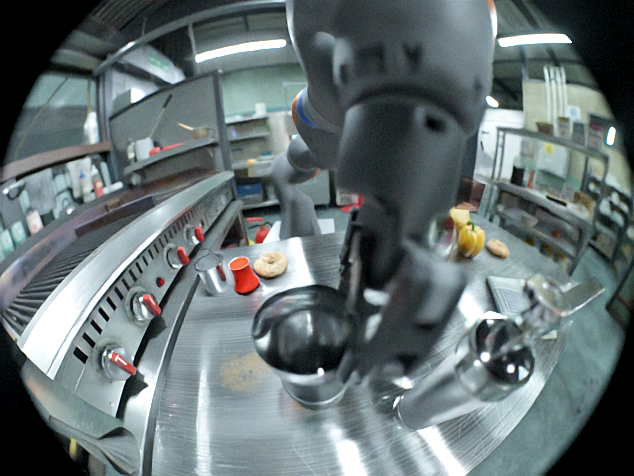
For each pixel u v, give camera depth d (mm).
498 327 62
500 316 80
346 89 72
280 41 1293
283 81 2302
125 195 693
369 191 75
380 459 107
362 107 70
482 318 84
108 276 156
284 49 1991
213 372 217
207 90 761
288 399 191
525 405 79
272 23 1572
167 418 130
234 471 91
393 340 52
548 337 137
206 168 958
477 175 1114
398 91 58
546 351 124
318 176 2567
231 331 292
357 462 109
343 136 88
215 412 161
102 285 140
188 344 257
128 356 155
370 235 96
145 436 89
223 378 211
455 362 80
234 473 89
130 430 83
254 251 539
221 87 800
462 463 64
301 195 842
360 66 58
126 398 126
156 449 79
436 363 207
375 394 187
